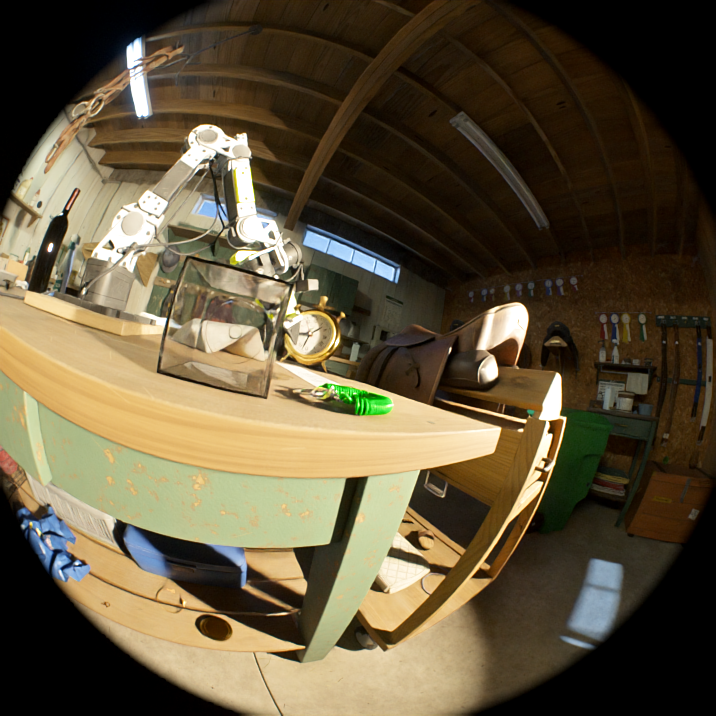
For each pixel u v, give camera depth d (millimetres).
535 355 1928
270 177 1691
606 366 1102
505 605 298
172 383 94
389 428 132
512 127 687
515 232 1690
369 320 2753
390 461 124
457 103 687
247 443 86
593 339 1325
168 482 102
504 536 781
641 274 766
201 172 1549
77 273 847
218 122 915
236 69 399
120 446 84
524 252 1804
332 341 509
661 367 555
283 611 228
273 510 141
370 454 116
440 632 252
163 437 67
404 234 2480
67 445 51
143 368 95
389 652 190
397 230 2429
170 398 74
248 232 353
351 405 184
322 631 151
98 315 129
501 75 329
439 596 220
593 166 531
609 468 812
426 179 1535
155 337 260
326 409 148
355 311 2639
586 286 1412
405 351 587
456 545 600
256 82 601
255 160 1495
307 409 135
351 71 585
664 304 536
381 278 2812
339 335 523
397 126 965
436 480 1585
